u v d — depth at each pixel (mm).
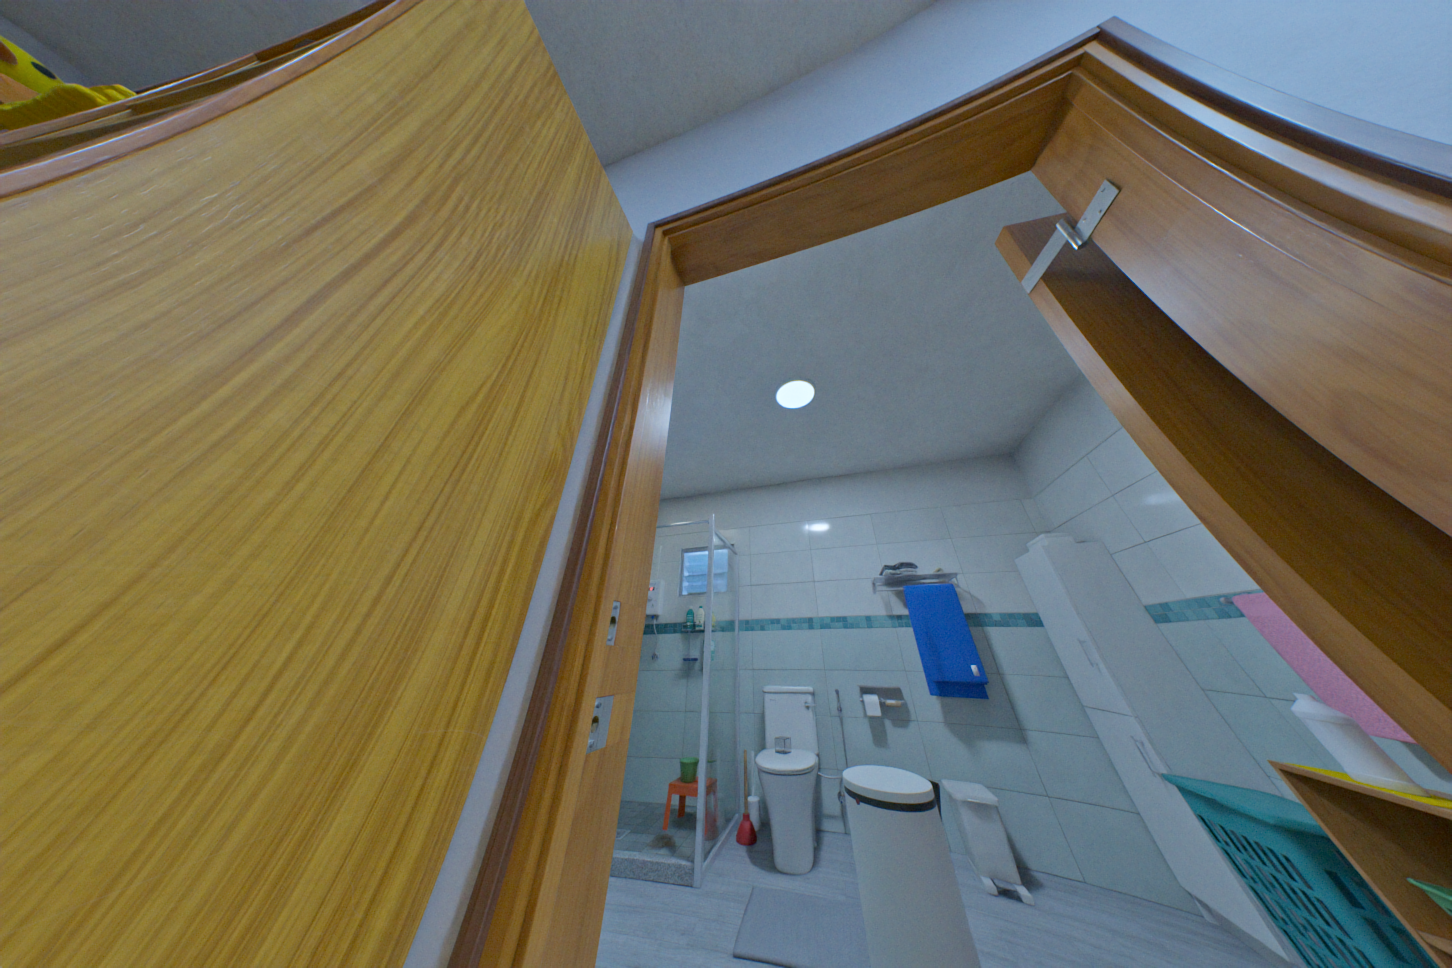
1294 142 495
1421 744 451
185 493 258
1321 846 1394
